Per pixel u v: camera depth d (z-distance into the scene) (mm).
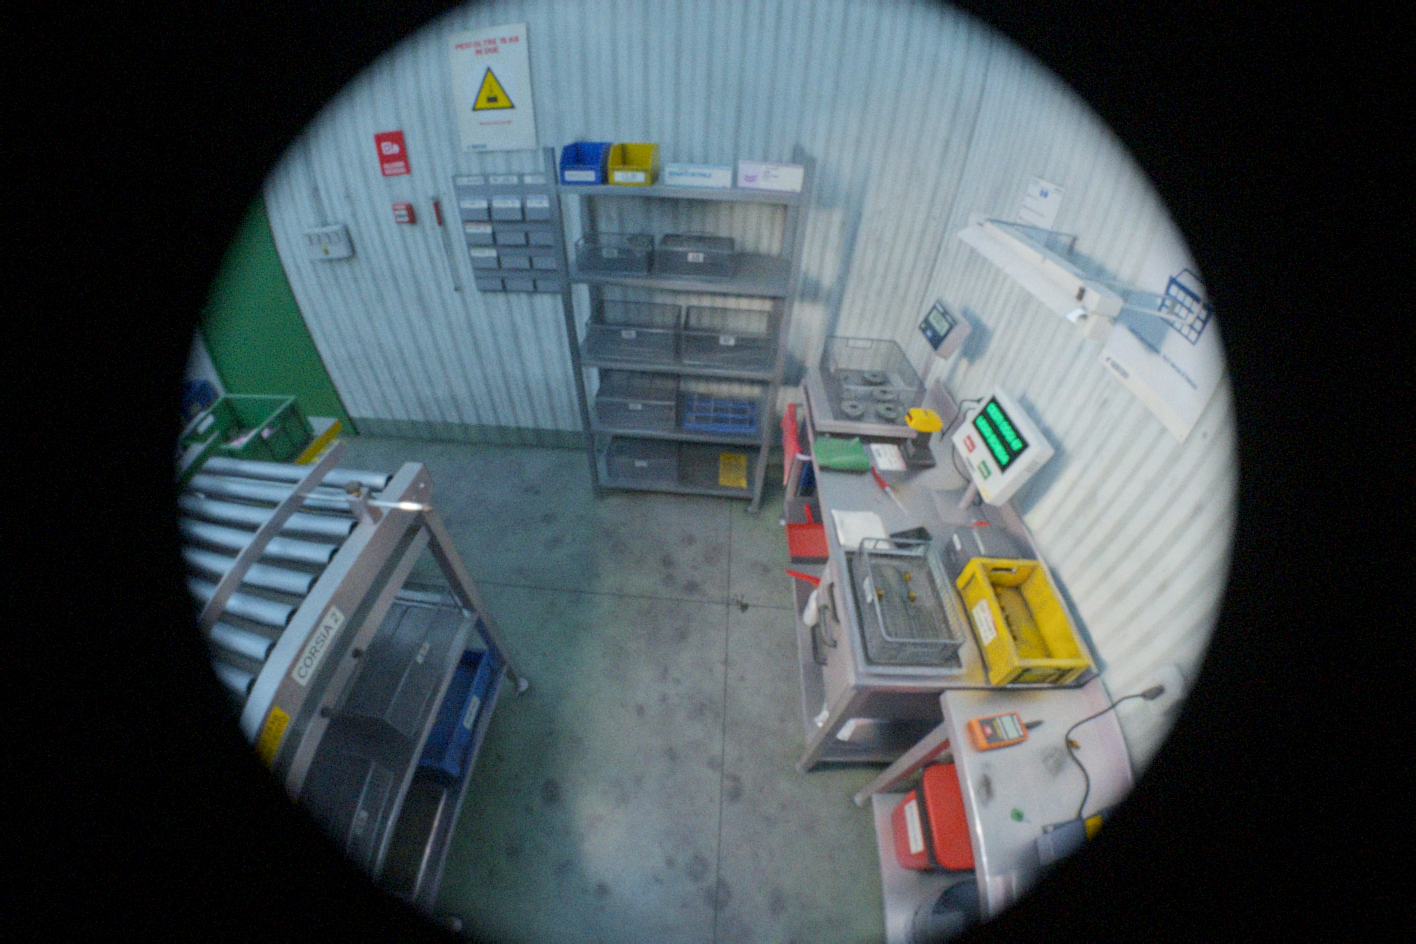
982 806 818
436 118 1745
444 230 2079
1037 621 1114
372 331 2460
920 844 1117
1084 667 937
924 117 1671
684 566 2330
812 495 2615
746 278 1855
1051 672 960
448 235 2100
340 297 2320
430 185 1938
